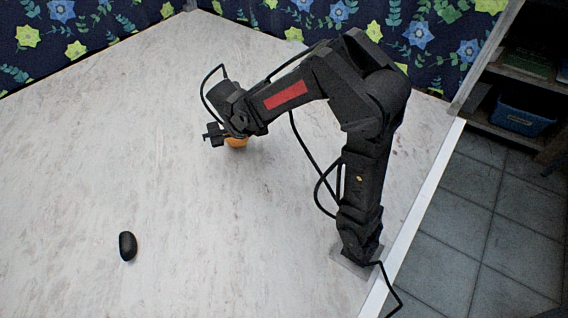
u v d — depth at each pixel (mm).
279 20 1150
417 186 744
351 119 357
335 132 864
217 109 604
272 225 672
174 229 664
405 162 794
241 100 519
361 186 446
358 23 1002
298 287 587
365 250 557
